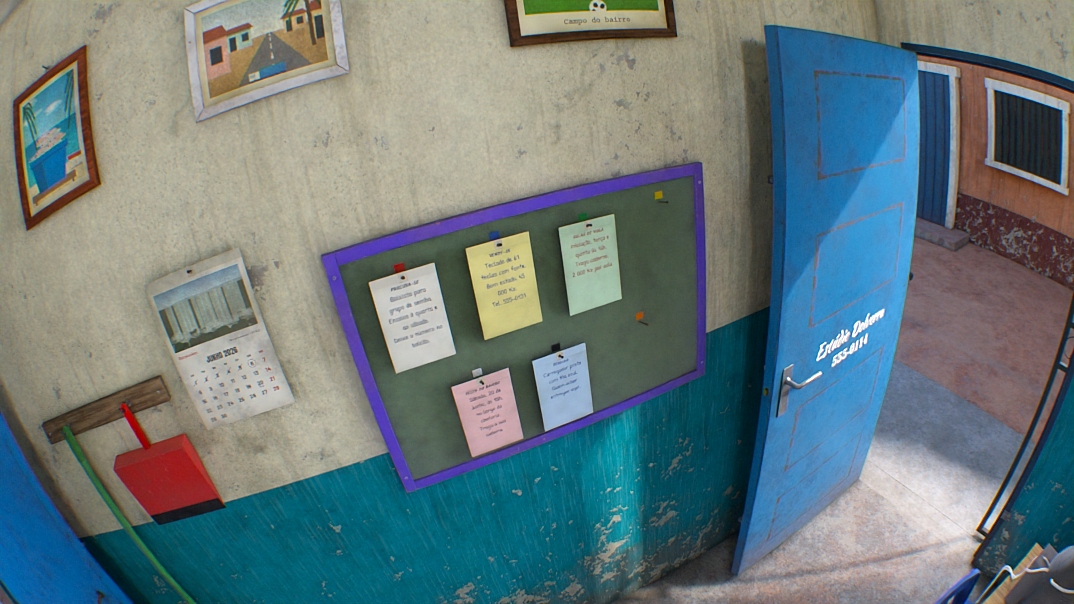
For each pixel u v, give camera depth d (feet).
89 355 2.438
